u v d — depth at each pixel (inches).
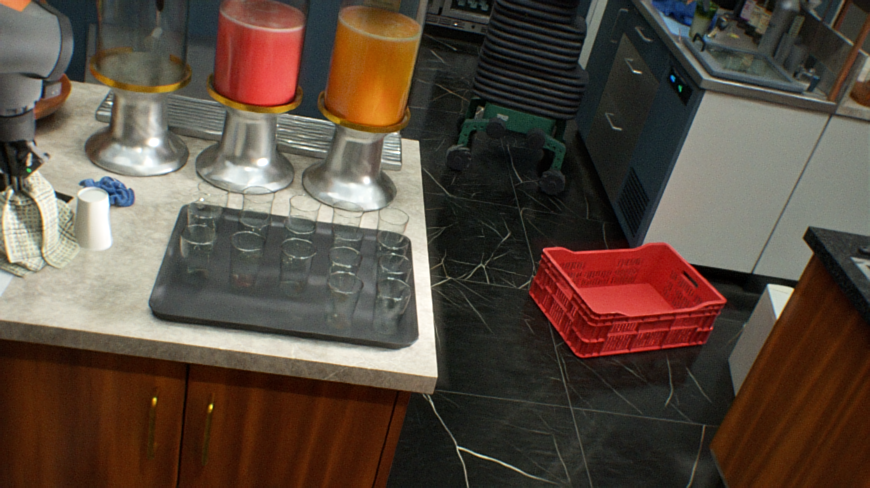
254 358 56.29
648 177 141.22
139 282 59.53
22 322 53.88
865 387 79.85
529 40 151.64
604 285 138.41
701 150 132.59
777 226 140.83
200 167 72.84
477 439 104.40
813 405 87.03
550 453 105.06
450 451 101.78
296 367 56.87
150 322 56.36
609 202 165.11
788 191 137.31
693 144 131.96
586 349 121.24
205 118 80.10
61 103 73.72
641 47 153.49
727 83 126.33
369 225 72.12
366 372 57.38
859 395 80.49
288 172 74.75
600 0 202.33
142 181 70.34
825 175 136.02
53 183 67.37
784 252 143.71
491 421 107.56
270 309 59.92
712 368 127.10
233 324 56.95
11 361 57.10
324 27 138.03
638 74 152.88
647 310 135.39
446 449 101.91
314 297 62.12
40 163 55.04
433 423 105.09
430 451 101.09
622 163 153.79
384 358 58.33
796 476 87.96
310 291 62.61
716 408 119.37
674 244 141.82
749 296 146.98
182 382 58.77
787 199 138.13
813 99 128.42
